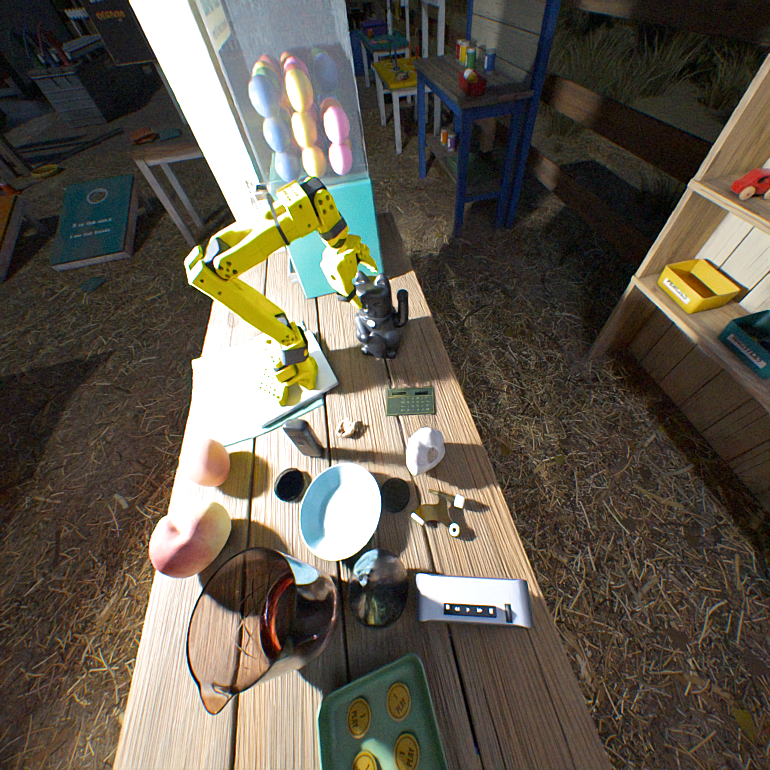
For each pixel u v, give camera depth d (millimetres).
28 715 990
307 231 347
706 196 942
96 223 2545
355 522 404
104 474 1449
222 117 575
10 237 2533
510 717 299
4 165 3564
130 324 2049
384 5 5298
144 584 1182
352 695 310
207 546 352
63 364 1872
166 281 2306
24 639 1104
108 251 2441
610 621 1045
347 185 528
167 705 317
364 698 310
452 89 1911
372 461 454
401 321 516
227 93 570
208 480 411
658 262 1199
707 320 1091
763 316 1017
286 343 421
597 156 3143
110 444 1539
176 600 368
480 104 1782
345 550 378
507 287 2057
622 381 1588
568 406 1522
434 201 2787
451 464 445
